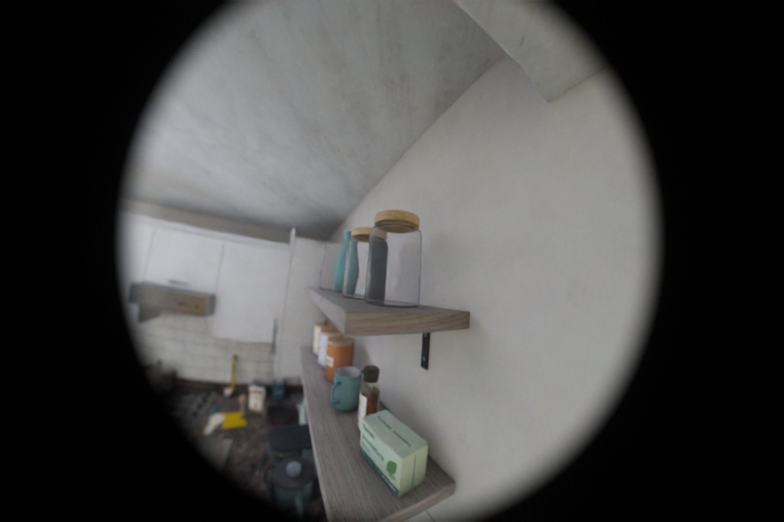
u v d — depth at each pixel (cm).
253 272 139.3
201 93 39.8
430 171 50.4
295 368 92.1
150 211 125.4
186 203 123.1
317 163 75.4
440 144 48.0
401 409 43.3
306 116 52.1
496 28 15.9
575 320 17.6
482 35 28.6
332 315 28.8
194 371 124.1
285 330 93.8
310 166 77.6
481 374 27.2
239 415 107.8
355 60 36.3
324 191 99.3
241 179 88.5
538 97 24.6
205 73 34.6
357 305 30.4
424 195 51.3
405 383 44.2
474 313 31.1
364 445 30.9
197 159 69.8
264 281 142.2
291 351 93.0
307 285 103.6
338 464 27.5
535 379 19.9
